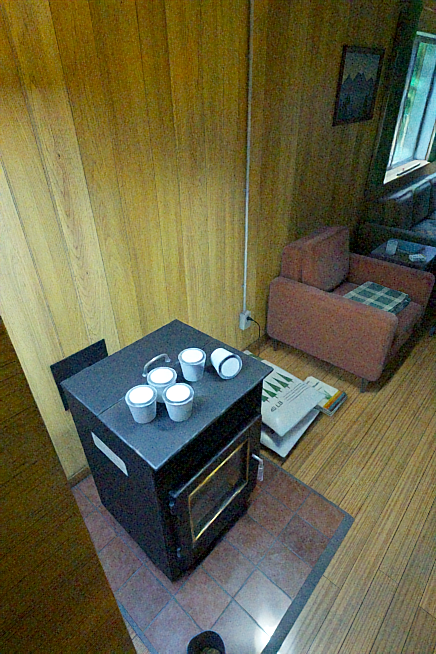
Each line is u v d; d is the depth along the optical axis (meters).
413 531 1.648
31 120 1.148
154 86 1.417
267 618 1.380
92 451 1.426
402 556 1.563
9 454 0.220
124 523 1.583
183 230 1.804
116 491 1.437
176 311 1.980
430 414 2.225
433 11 2.841
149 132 1.473
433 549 1.583
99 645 0.384
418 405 2.287
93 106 1.273
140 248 1.645
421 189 3.659
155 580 1.493
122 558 1.564
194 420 1.149
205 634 1.232
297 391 2.061
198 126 1.644
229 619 1.380
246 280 2.385
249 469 1.549
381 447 2.029
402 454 1.988
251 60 1.712
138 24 1.289
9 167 1.149
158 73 1.410
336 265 2.540
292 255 2.389
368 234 3.351
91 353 1.640
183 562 1.469
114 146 1.382
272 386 2.089
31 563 0.267
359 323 2.123
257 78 1.812
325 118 2.398
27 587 0.272
